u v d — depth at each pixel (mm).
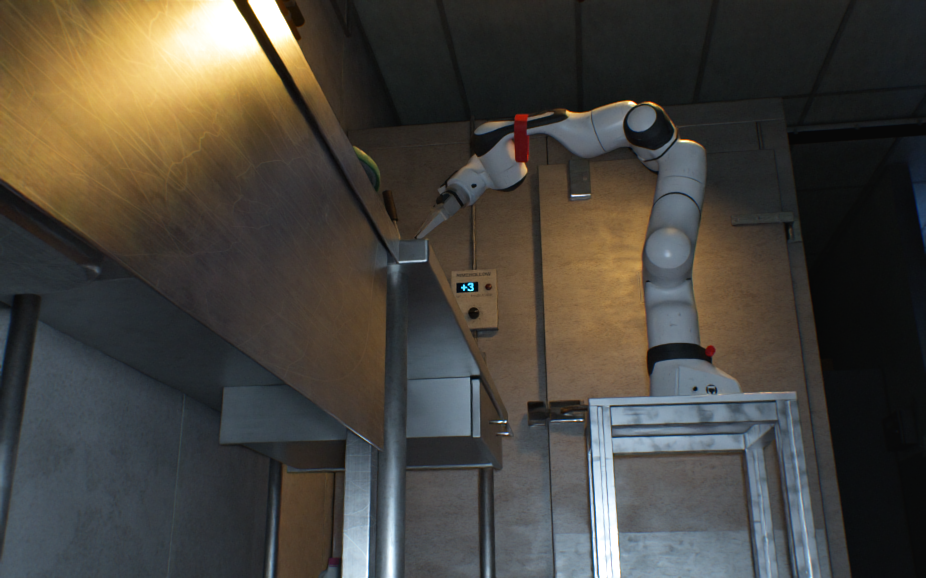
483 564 2397
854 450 5744
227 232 681
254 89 757
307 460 2306
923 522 5312
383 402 1184
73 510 1660
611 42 4330
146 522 1932
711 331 3294
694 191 2019
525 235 3602
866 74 4618
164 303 1493
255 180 748
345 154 1029
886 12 4129
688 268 1939
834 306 6910
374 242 1182
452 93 4751
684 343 1901
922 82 4695
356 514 1150
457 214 3672
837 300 6822
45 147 450
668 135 2058
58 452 1623
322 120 940
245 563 2474
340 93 3795
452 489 3312
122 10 537
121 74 531
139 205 545
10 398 1378
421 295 1467
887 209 5635
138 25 556
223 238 673
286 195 827
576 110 4930
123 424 1858
